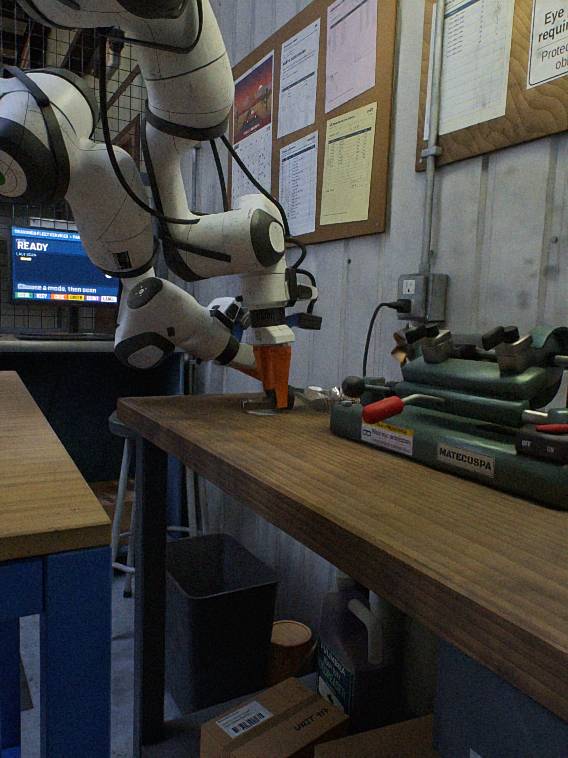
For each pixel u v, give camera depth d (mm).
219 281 2270
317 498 540
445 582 382
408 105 1329
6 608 340
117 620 2008
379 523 480
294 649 1647
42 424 652
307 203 1683
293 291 971
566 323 1001
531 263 1058
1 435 589
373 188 1425
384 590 435
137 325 993
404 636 1389
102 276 2390
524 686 329
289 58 1755
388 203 1410
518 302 1084
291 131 1753
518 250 1082
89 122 806
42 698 374
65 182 747
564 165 1008
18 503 387
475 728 395
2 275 4338
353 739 926
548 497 538
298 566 1793
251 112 1979
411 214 1328
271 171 1867
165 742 1149
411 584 409
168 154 781
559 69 989
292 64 1741
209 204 2341
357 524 475
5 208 4301
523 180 1069
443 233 1244
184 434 808
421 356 783
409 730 951
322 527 506
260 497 606
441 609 384
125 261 865
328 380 1632
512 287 1095
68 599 354
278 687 1175
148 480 1088
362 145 1456
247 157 2012
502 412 622
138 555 1117
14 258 2221
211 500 2383
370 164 1430
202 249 867
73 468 477
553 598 359
